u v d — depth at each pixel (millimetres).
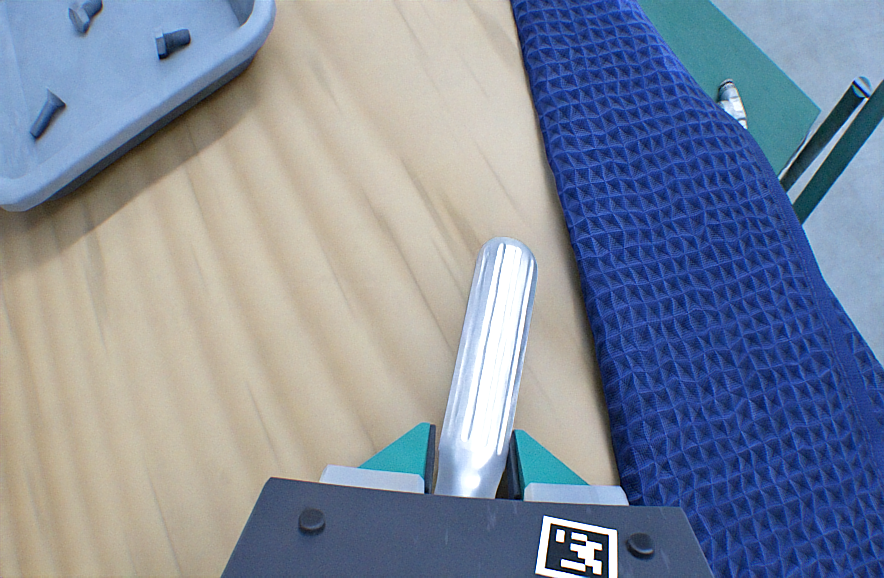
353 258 226
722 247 222
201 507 195
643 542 118
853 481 192
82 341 214
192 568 188
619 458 197
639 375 202
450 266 225
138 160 241
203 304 219
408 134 245
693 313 213
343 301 220
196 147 243
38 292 220
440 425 206
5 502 193
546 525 125
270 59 258
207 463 200
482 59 258
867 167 1198
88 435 202
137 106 220
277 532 117
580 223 221
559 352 214
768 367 206
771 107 700
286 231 230
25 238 229
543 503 132
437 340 216
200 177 238
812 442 197
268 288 222
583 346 215
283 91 252
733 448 197
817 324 211
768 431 198
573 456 202
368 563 112
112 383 209
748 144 241
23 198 207
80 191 236
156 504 195
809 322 212
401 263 226
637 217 226
